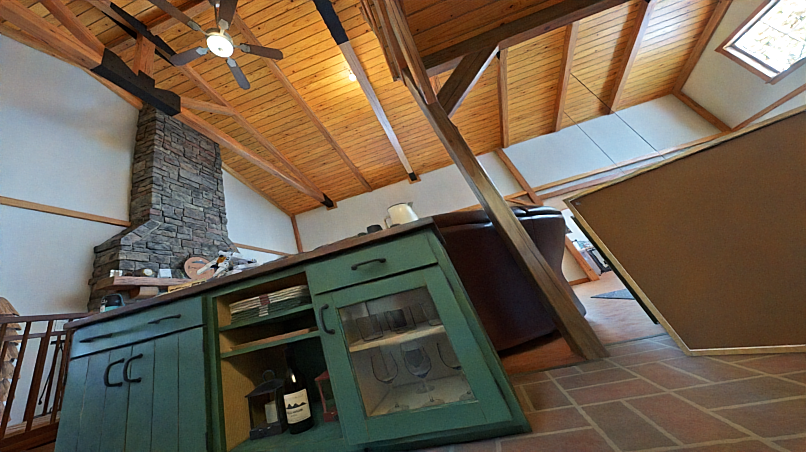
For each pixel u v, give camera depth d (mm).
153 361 877
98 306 2617
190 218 3839
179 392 812
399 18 1436
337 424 766
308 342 1145
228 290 924
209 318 903
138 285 2685
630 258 958
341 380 701
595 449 525
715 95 5180
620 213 986
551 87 5328
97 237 3020
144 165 3733
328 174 6381
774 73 4343
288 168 5863
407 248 785
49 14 3146
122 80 2833
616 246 988
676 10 4467
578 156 5879
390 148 6005
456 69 1852
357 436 645
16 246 2422
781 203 744
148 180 3584
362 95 4873
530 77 5079
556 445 565
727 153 818
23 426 1242
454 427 601
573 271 5101
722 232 814
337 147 5591
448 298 704
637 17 4440
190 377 821
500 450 593
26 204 2581
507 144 6260
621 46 4842
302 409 794
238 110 4757
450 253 1357
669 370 776
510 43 1866
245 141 5299
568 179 5668
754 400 556
